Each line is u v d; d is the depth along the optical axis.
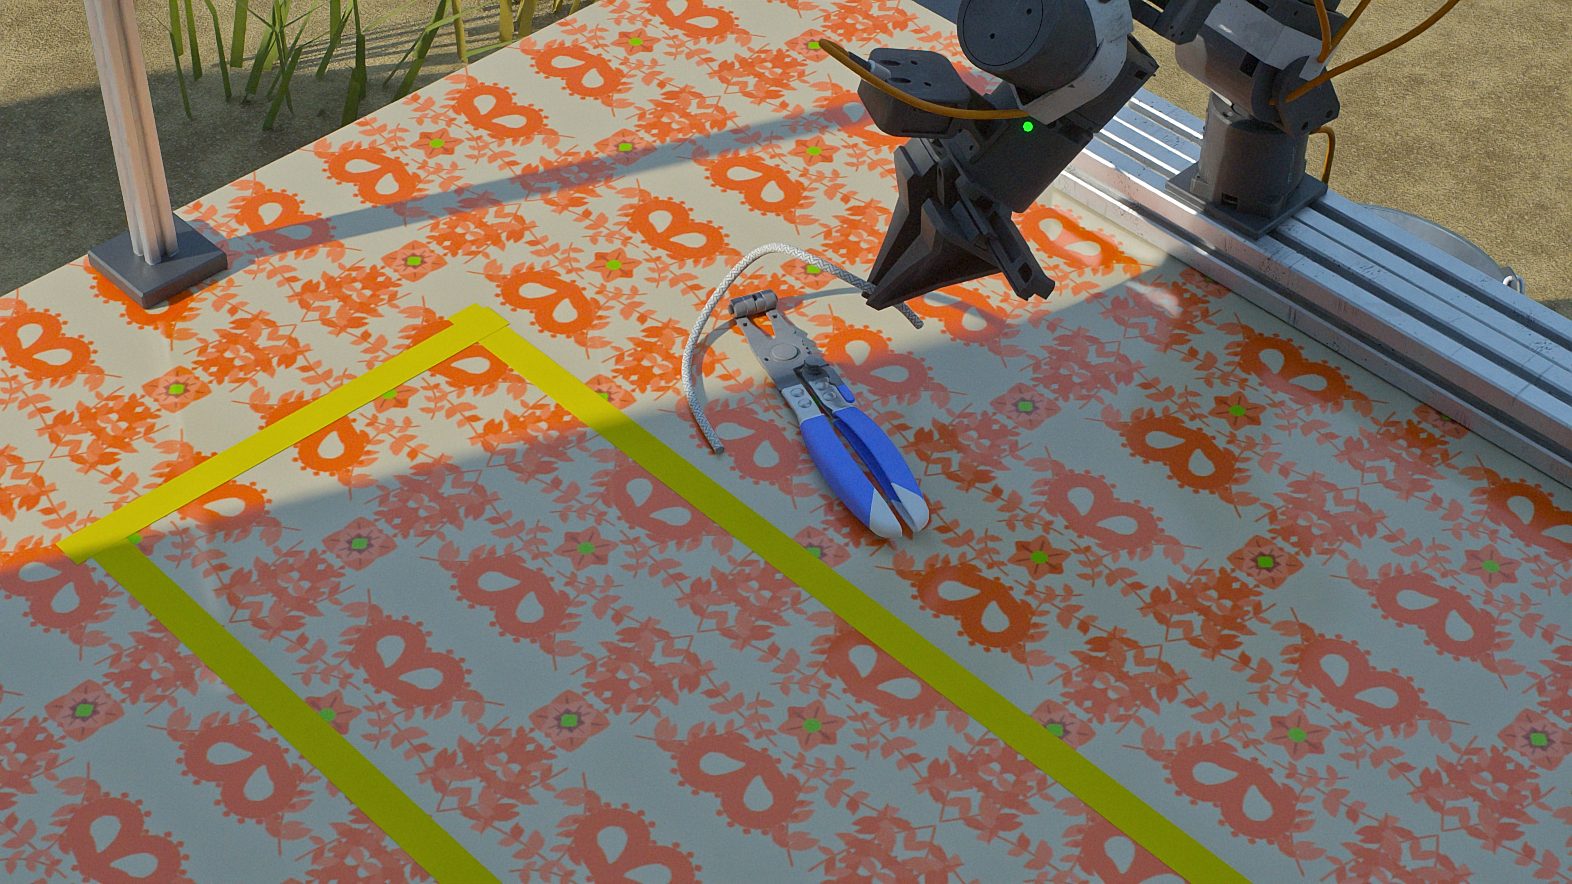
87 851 1.169
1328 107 1.422
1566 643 1.282
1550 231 2.981
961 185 1.326
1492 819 1.196
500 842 1.177
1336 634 1.285
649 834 1.182
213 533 1.326
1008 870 1.169
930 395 1.417
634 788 1.202
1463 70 3.231
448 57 3.215
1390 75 3.220
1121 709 1.244
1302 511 1.352
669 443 1.384
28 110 3.114
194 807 1.189
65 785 1.198
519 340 1.446
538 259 1.502
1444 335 1.400
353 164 1.570
